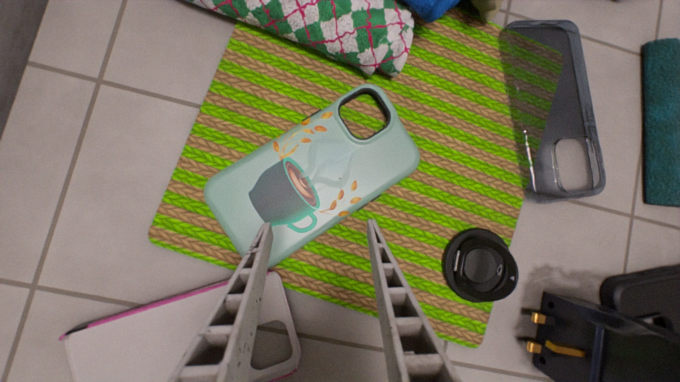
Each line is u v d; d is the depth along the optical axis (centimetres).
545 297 22.0
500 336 21.8
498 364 21.6
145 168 19.5
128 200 19.3
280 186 19.0
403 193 21.1
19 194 18.5
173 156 19.8
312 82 20.9
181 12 20.5
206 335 9.1
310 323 20.2
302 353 20.0
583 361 18.3
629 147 24.2
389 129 20.1
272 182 18.9
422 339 9.5
